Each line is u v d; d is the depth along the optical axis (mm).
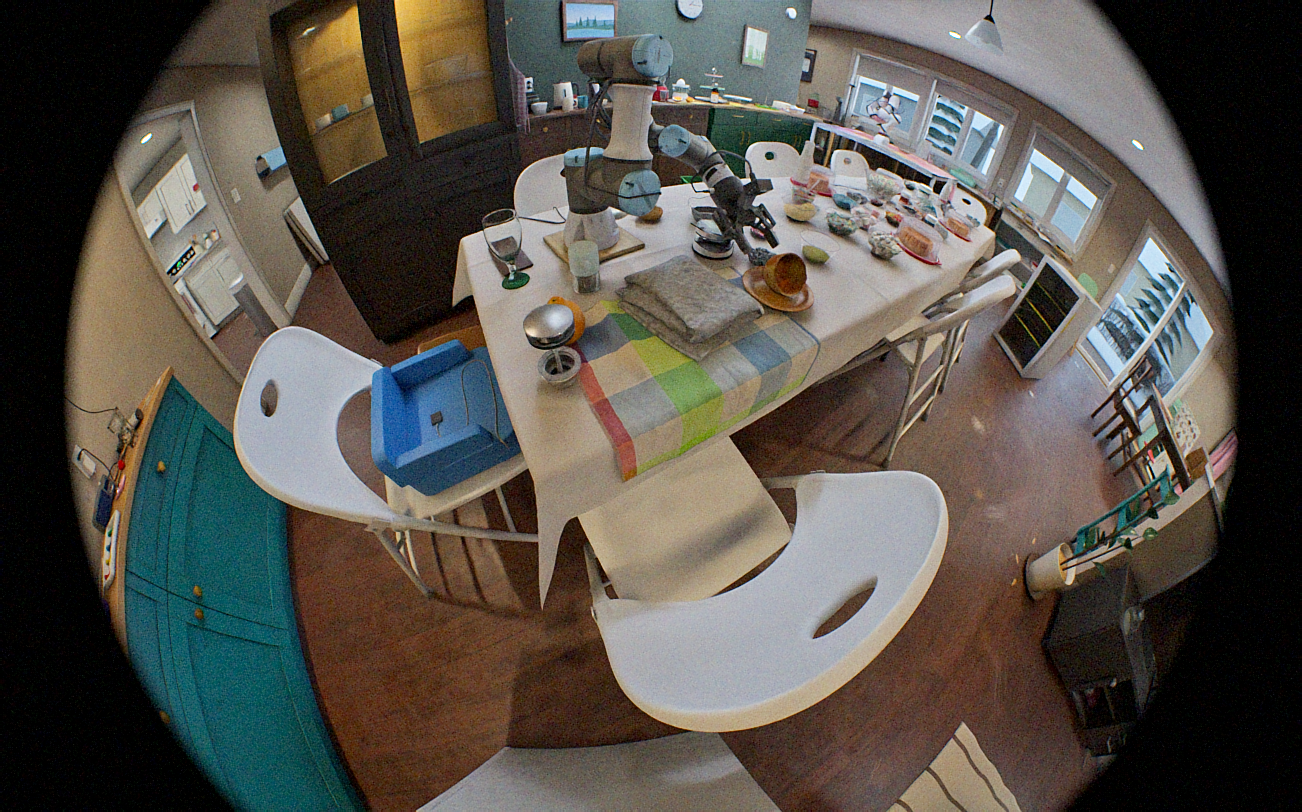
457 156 1107
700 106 2210
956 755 402
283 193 1627
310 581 767
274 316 1576
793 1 1844
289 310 1723
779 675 212
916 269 787
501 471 694
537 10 1328
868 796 414
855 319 602
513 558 971
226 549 442
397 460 539
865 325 638
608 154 481
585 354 512
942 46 1556
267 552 651
